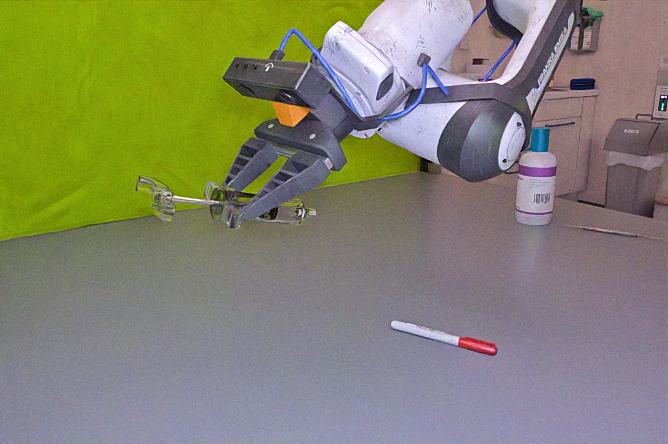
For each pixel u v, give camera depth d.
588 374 0.619
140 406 0.575
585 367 0.633
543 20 0.613
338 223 1.187
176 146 1.269
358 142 1.548
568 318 0.750
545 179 1.122
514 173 3.720
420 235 1.100
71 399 0.588
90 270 0.945
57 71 1.104
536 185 1.127
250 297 0.830
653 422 0.538
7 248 1.062
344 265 0.950
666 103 3.609
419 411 0.560
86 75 1.136
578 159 4.068
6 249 1.056
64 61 1.108
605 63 3.927
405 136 0.625
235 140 1.346
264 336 0.714
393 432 0.529
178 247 1.053
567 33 0.635
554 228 1.131
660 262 0.942
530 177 1.128
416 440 0.518
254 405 0.574
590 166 4.148
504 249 1.015
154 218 1.245
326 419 0.550
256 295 0.837
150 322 0.757
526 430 0.529
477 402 0.573
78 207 1.181
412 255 0.992
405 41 0.549
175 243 1.076
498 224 1.163
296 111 0.521
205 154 1.308
